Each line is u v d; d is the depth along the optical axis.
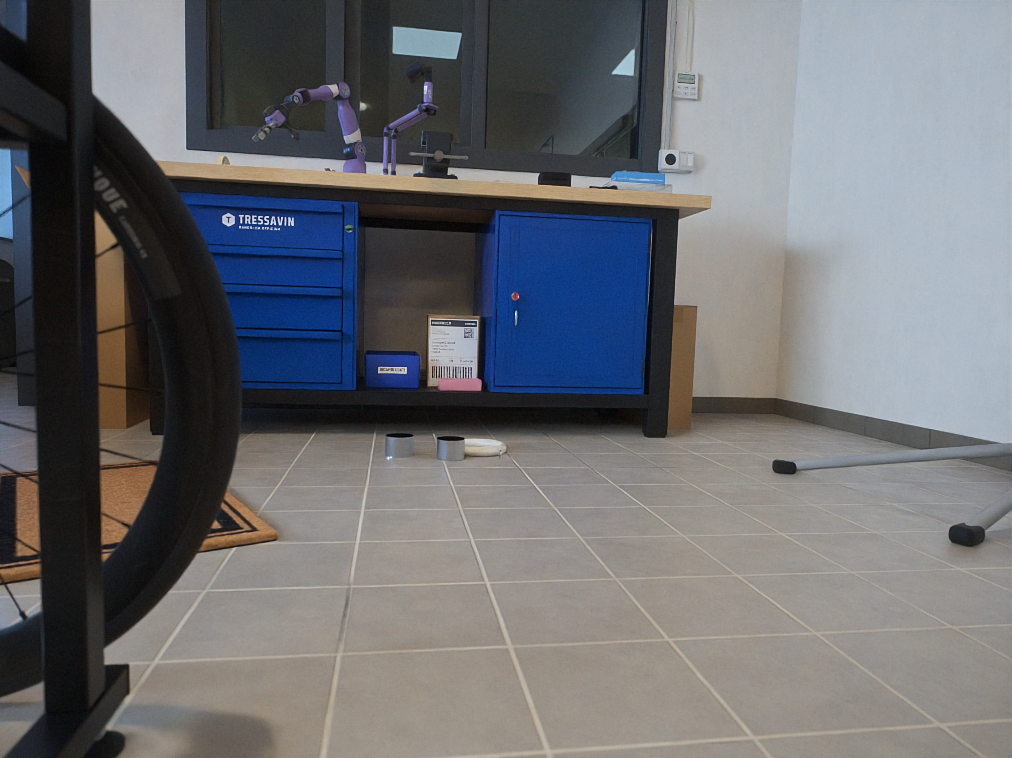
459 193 2.254
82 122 0.529
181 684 0.728
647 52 3.082
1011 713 0.721
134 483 1.521
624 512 1.463
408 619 0.904
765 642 0.869
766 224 3.251
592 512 1.455
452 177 2.247
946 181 2.326
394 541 1.223
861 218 2.746
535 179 3.062
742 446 2.357
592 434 2.519
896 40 2.570
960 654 0.852
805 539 1.310
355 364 2.293
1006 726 0.697
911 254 2.477
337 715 0.680
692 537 1.301
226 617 0.893
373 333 3.014
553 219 2.345
